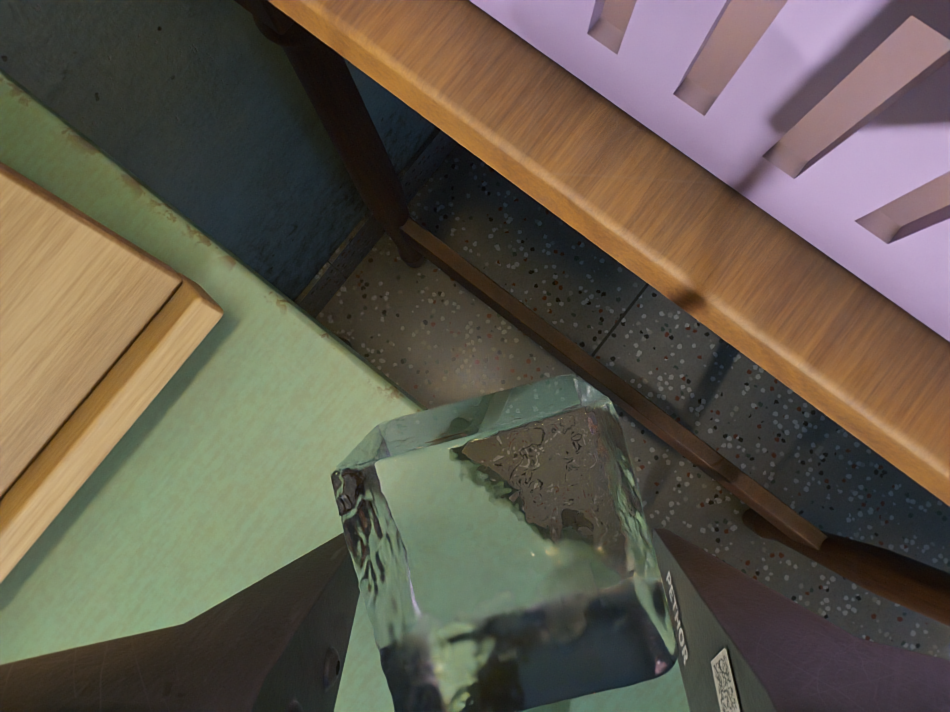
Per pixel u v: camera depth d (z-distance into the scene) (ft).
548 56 0.613
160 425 0.728
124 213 0.758
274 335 0.735
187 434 0.726
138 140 1.491
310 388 0.727
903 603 1.882
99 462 0.676
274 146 1.987
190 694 0.236
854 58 0.379
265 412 0.726
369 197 2.150
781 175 0.520
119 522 0.717
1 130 0.776
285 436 0.722
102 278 0.625
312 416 0.723
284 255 2.558
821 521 3.078
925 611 1.785
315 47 1.312
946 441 0.569
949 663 0.248
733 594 0.310
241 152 1.862
